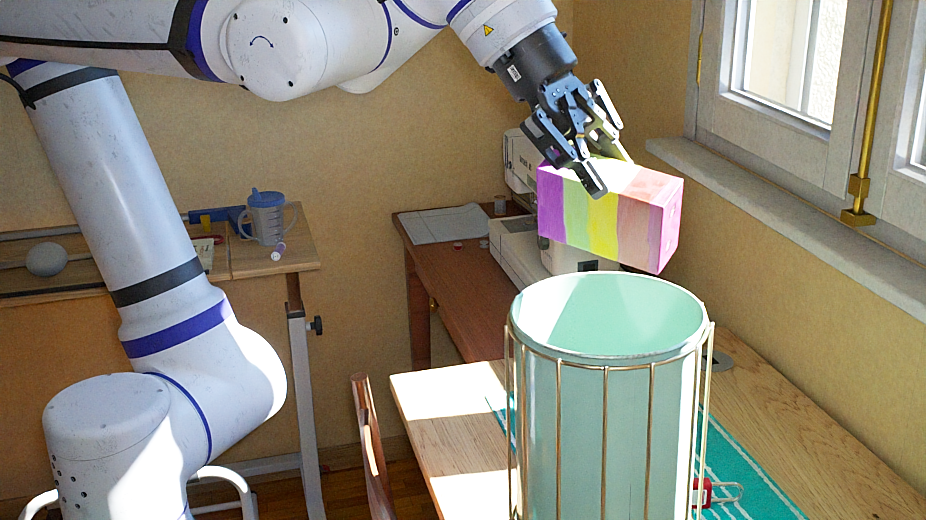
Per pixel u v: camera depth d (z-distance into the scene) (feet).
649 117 6.508
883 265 4.082
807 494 4.163
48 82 4.087
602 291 3.637
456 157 7.864
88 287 6.051
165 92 7.092
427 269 6.718
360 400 4.313
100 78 4.186
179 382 4.244
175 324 4.269
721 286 5.804
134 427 3.858
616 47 6.907
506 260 6.476
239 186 7.493
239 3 2.852
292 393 8.279
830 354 4.791
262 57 2.854
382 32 3.096
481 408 4.876
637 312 3.627
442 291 6.369
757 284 5.394
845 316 4.634
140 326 4.277
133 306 4.295
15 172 7.030
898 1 3.936
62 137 4.139
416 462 8.736
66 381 7.720
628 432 3.119
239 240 6.779
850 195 4.392
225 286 7.766
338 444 8.585
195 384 4.274
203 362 4.324
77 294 6.046
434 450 4.538
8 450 7.810
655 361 3.040
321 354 8.212
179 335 4.277
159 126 7.171
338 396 8.405
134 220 4.228
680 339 3.507
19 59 4.084
